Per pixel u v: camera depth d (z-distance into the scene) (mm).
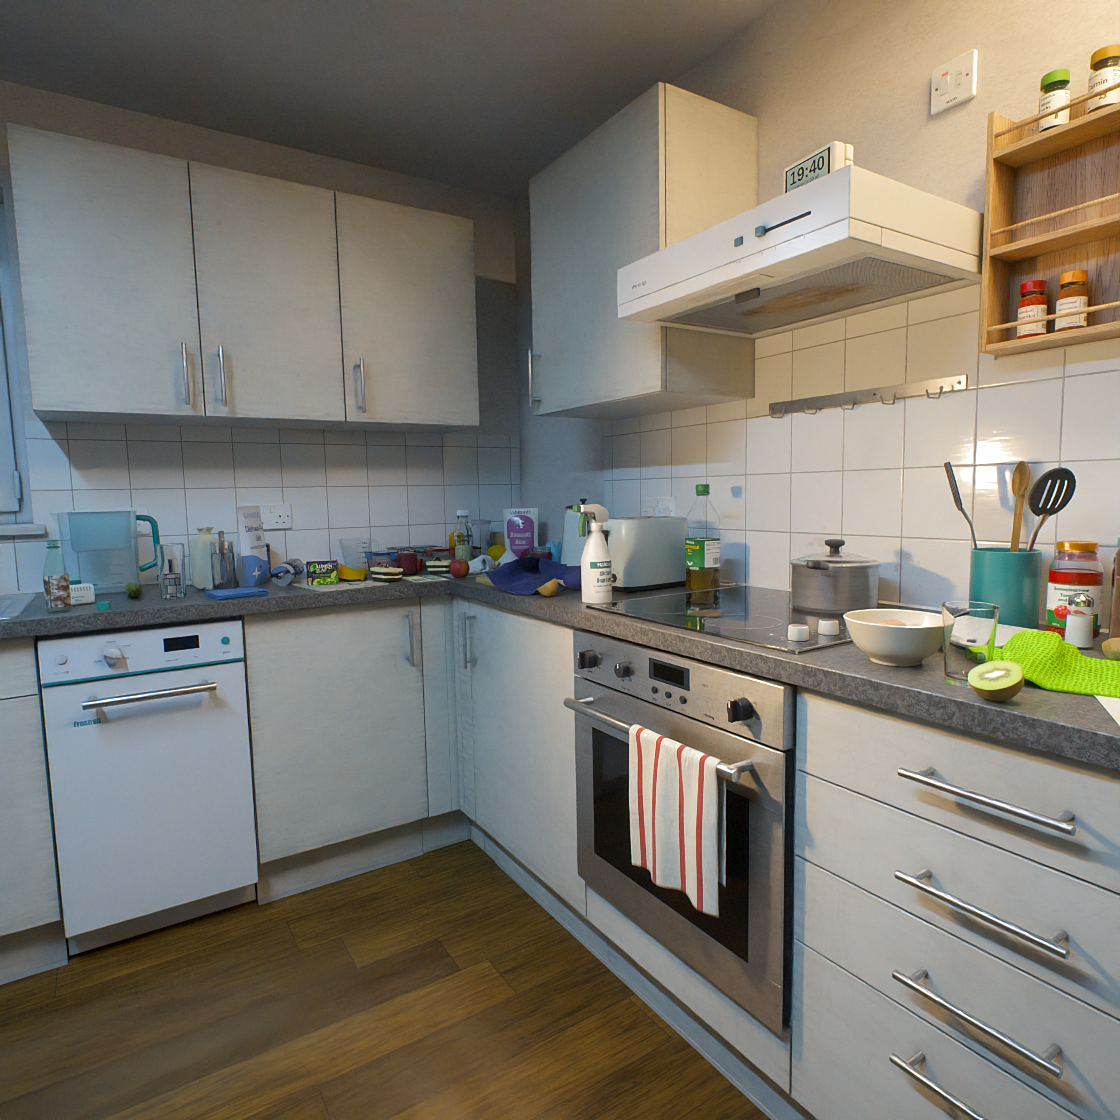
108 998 1663
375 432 2609
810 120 1675
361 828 2115
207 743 1859
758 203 1820
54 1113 1353
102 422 2127
